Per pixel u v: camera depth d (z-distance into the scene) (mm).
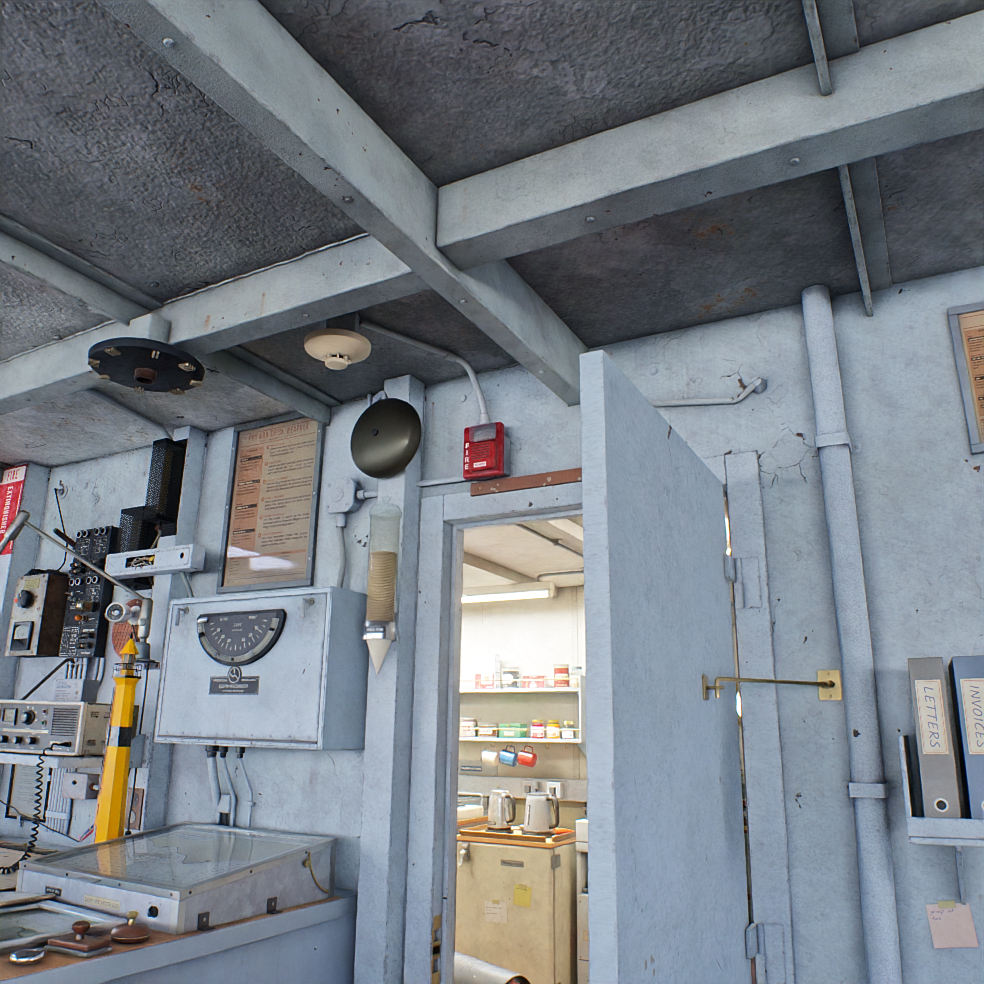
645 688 1171
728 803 1524
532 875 3997
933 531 1619
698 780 1360
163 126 1343
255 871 1747
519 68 1218
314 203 1547
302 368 2268
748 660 1723
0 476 3151
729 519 1823
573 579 4685
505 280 1711
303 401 2403
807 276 1765
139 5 928
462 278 1538
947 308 1701
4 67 1211
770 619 1723
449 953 1939
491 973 3108
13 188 1499
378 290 1626
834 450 1684
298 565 2410
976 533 1580
